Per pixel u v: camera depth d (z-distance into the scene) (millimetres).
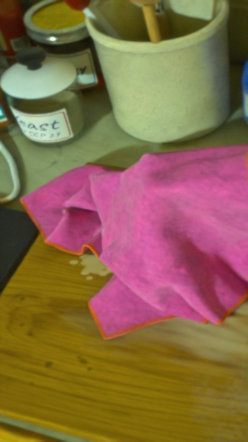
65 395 673
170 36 920
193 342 693
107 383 676
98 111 967
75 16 915
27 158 924
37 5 938
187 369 675
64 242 783
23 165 916
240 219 650
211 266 696
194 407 649
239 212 642
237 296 707
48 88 850
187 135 895
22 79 856
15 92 856
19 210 865
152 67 801
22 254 801
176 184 628
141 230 653
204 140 903
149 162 650
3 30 951
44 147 933
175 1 875
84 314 730
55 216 821
